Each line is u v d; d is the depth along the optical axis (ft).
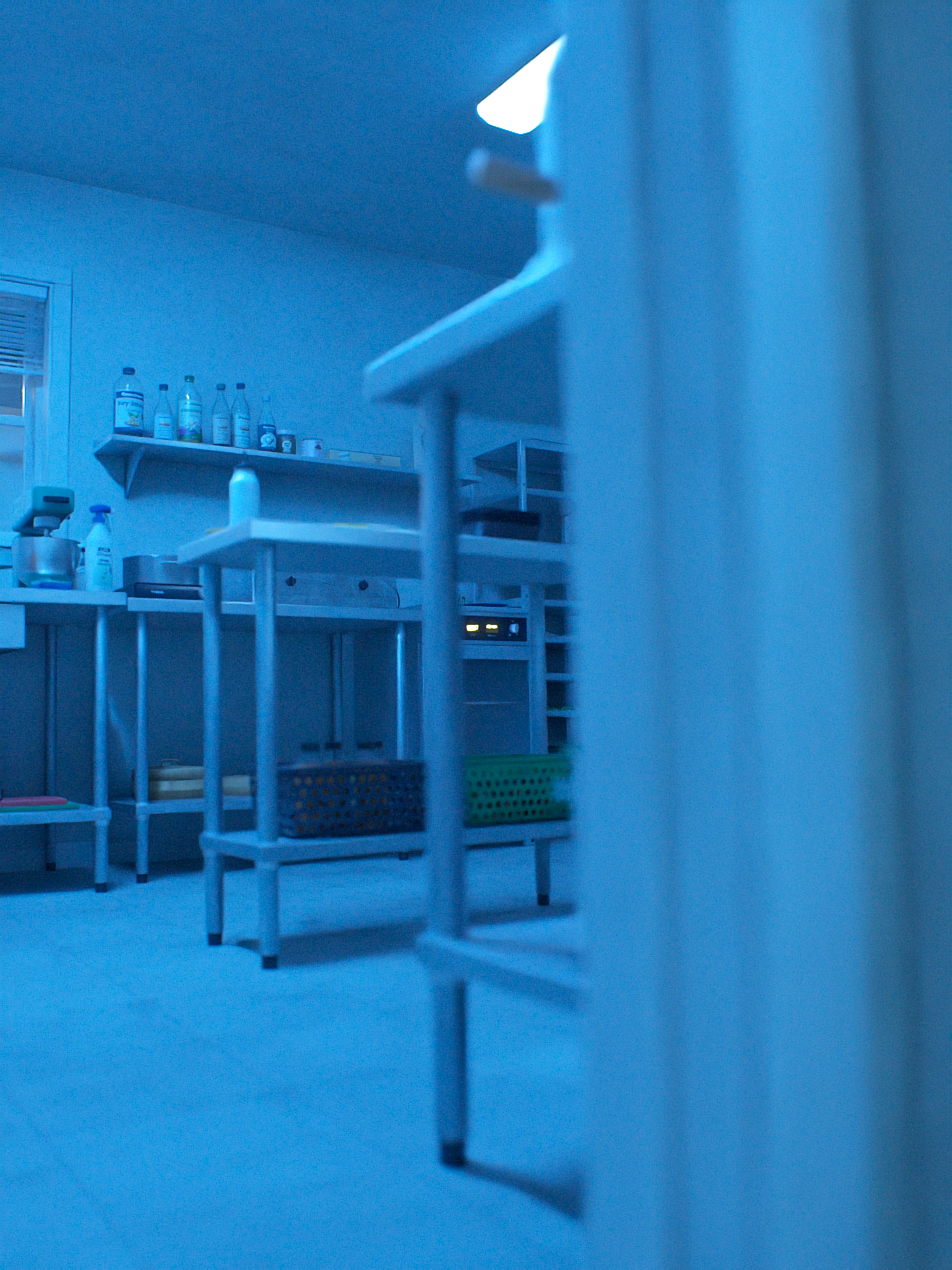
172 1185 3.806
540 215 14.761
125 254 13.780
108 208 13.702
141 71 11.207
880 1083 1.892
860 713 1.927
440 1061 3.960
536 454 16.057
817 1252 1.710
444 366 3.843
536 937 4.006
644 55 1.975
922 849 1.929
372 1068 5.128
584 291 2.104
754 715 1.754
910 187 1.975
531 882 11.092
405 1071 5.075
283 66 11.212
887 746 1.960
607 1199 1.984
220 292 14.421
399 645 13.280
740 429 1.792
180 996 6.572
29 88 11.423
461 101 11.954
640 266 1.943
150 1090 4.839
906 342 1.979
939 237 1.925
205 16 10.346
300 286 15.043
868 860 1.912
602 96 2.008
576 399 2.117
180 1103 4.665
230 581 13.095
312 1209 3.605
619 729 1.933
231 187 13.773
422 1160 4.012
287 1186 3.793
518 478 15.246
